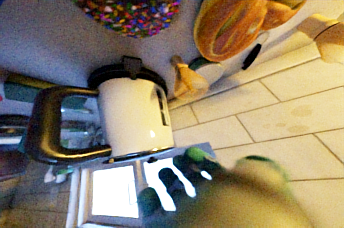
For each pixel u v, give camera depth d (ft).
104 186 1.478
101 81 0.579
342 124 0.574
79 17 0.359
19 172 0.932
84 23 0.377
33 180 2.061
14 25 0.346
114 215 1.257
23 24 0.348
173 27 0.449
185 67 0.530
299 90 0.697
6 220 2.051
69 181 1.525
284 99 0.718
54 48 0.435
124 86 0.544
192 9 0.401
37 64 0.485
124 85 0.547
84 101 0.716
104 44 0.459
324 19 0.490
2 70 0.479
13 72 0.498
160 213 0.251
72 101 0.688
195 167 0.343
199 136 0.896
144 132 0.477
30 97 0.576
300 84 0.704
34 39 0.393
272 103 0.740
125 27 0.322
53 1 0.314
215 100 0.929
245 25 0.383
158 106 0.600
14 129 0.785
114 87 0.539
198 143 0.969
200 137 0.889
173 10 0.302
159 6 0.285
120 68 0.549
